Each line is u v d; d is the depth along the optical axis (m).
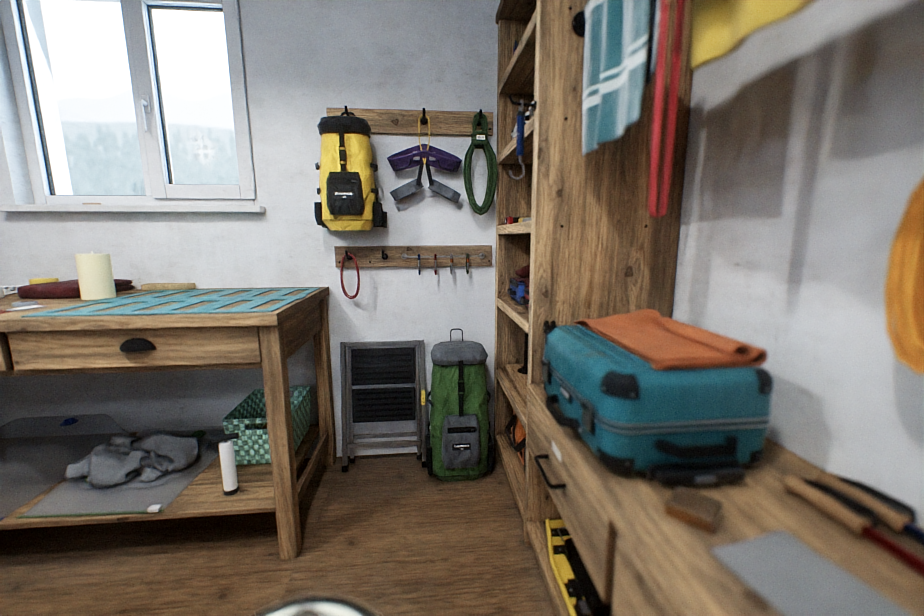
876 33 0.740
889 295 0.632
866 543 0.646
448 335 2.016
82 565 1.384
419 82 1.802
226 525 1.574
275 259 1.873
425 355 2.022
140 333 1.231
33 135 1.766
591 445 0.878
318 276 1.905
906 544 0.643
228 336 1.258
